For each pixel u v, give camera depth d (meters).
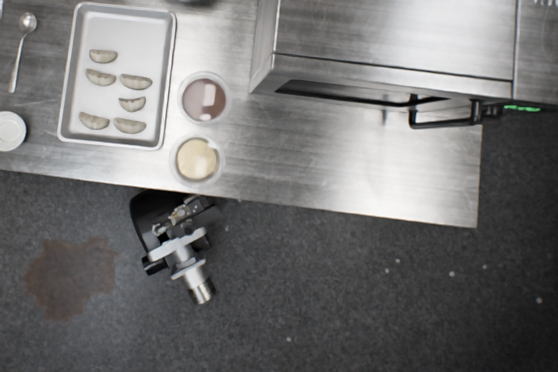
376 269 1.768
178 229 1.364
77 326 1.746
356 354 1.732
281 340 1.738
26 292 1.761
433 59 0.635
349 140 0.931
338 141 0.931
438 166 0.924
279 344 1.736
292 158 0.927
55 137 0.933
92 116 0.921
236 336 1.740
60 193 1.804
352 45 0.638
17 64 0.939
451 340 1.737
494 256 1.773
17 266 1.772
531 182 1.806
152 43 0.954
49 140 0.932
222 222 1.790
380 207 0.915
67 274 1.767
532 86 0.631
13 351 1.735
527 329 1.741
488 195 1.800
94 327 1.745
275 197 0.918
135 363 1.730
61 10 0.964
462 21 0.642
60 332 1.743
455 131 0.933
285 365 1.728
